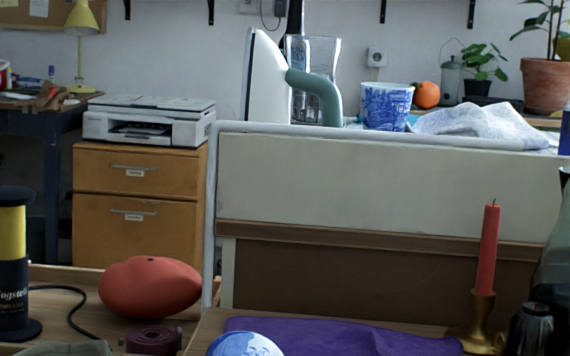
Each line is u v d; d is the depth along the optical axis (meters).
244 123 1.053
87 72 3.309
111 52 3.286
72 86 3.207
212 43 3.249
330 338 0.979
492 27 3.158
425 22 3.173
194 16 3.233
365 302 1.093
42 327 1.384
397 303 1.090
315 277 1.091
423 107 2.823
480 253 0.974
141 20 3.252
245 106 1.091
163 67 3.282
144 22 3.252
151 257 1.473
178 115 2.949
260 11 3.211
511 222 1.050
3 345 1.237
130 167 2.842
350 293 1.092
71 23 2.904
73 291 1.558
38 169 3.405
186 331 1.404
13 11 3.269
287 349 0.940
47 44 3.298
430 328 1.037
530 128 1.275
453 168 1.042
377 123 1.261
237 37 3.237
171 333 1.301
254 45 1.099
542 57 3.166
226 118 3.304
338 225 1.067
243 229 1.077
